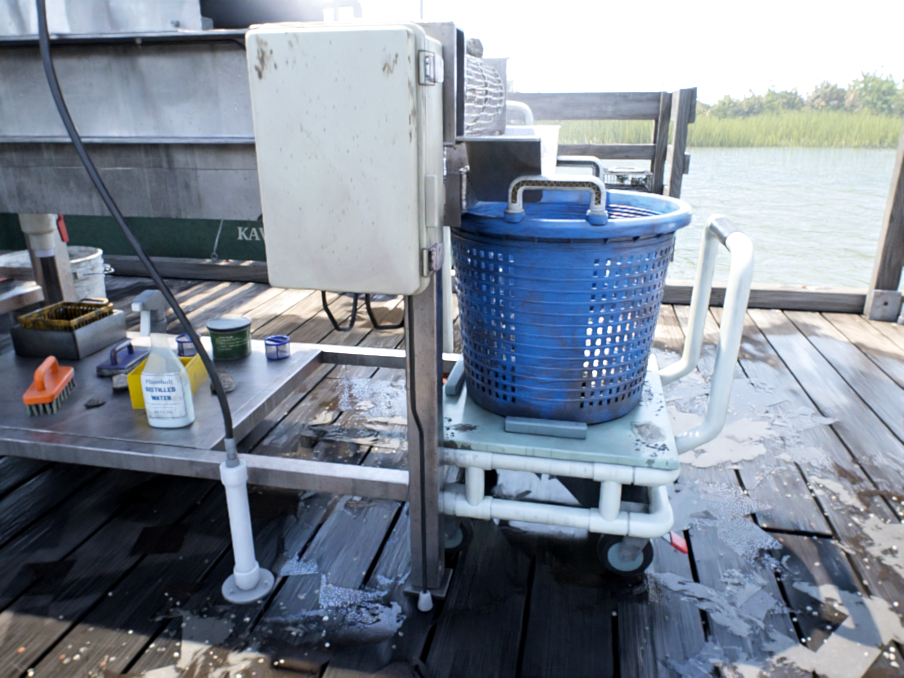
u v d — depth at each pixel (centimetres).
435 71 75.8
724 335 105.3
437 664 101.7
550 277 104.4
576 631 107.9
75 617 111.4
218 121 103.5
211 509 141.3
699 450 164.7
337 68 72.7
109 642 106.1
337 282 81.0
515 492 147.0
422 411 104.7
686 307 282.3
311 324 262.2
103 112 107.0
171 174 107.2
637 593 116.3
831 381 205.7
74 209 113.0
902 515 138.0
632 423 117.3
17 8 103.5
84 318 166.8
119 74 104.4
